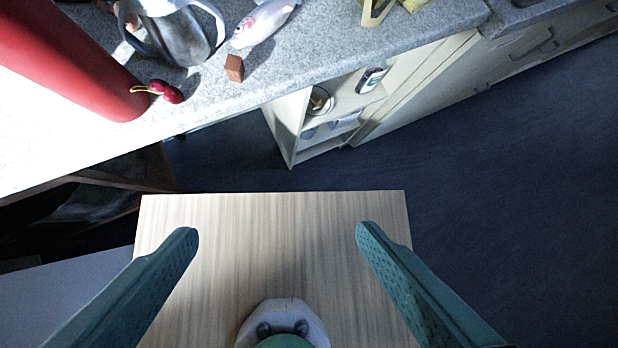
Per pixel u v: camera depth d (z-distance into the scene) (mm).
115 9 258
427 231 1174
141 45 264
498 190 1276
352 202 381
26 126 248
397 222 379
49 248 800
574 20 611
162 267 78
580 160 1383
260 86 289
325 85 654
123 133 257
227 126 1219
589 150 1410
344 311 336
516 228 1226
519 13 372
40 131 248
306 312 297
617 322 1146
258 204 365
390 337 333
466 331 52
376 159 1253
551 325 1111
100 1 268
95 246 1009
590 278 1193
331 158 1229
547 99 1485
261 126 1238
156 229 341
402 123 1078
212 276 331
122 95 227
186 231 100
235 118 1236
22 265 911
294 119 565
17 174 236
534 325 1103
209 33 303
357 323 334
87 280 648
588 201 1314
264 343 243
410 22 343
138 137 263
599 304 1161
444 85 664
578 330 1117
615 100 1540
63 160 245
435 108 1095
